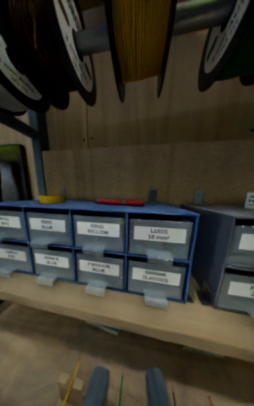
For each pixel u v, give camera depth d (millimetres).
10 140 446
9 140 446
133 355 231
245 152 262
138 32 126
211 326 141
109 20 111
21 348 237
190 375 207
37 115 342
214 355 230
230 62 135
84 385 169
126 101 344
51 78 171
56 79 173
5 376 201
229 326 141
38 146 358
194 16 128
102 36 147
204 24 133
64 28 133
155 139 349
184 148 284
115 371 209
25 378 199
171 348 242
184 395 186
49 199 238
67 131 396
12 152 431
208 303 169
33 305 174
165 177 305
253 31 112
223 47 134
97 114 367
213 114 310
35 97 216
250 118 297
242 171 270
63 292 184
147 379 58
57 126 399
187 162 288
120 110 352
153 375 58
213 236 170
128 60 146
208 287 174
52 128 404
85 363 218
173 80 313
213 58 153
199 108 314
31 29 133
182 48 296
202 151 278
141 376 204
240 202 283
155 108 333
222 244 151
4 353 229
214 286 163
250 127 301
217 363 222
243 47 122
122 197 338
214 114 310
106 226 170
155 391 50
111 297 177
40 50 145
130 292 184
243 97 292
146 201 327
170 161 295
